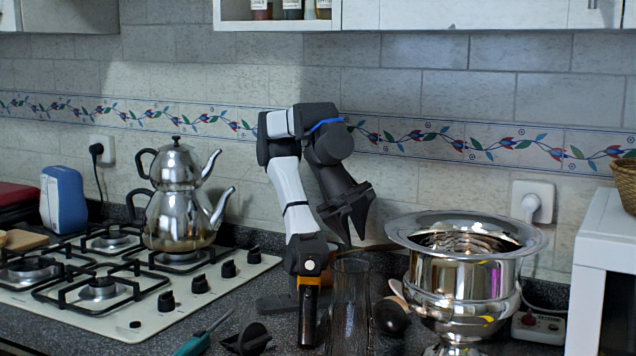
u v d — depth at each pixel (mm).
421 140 1370
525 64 1235
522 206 1233
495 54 1261
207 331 1094
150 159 1783
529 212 1227
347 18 1048
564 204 1245
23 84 2003
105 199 1905
